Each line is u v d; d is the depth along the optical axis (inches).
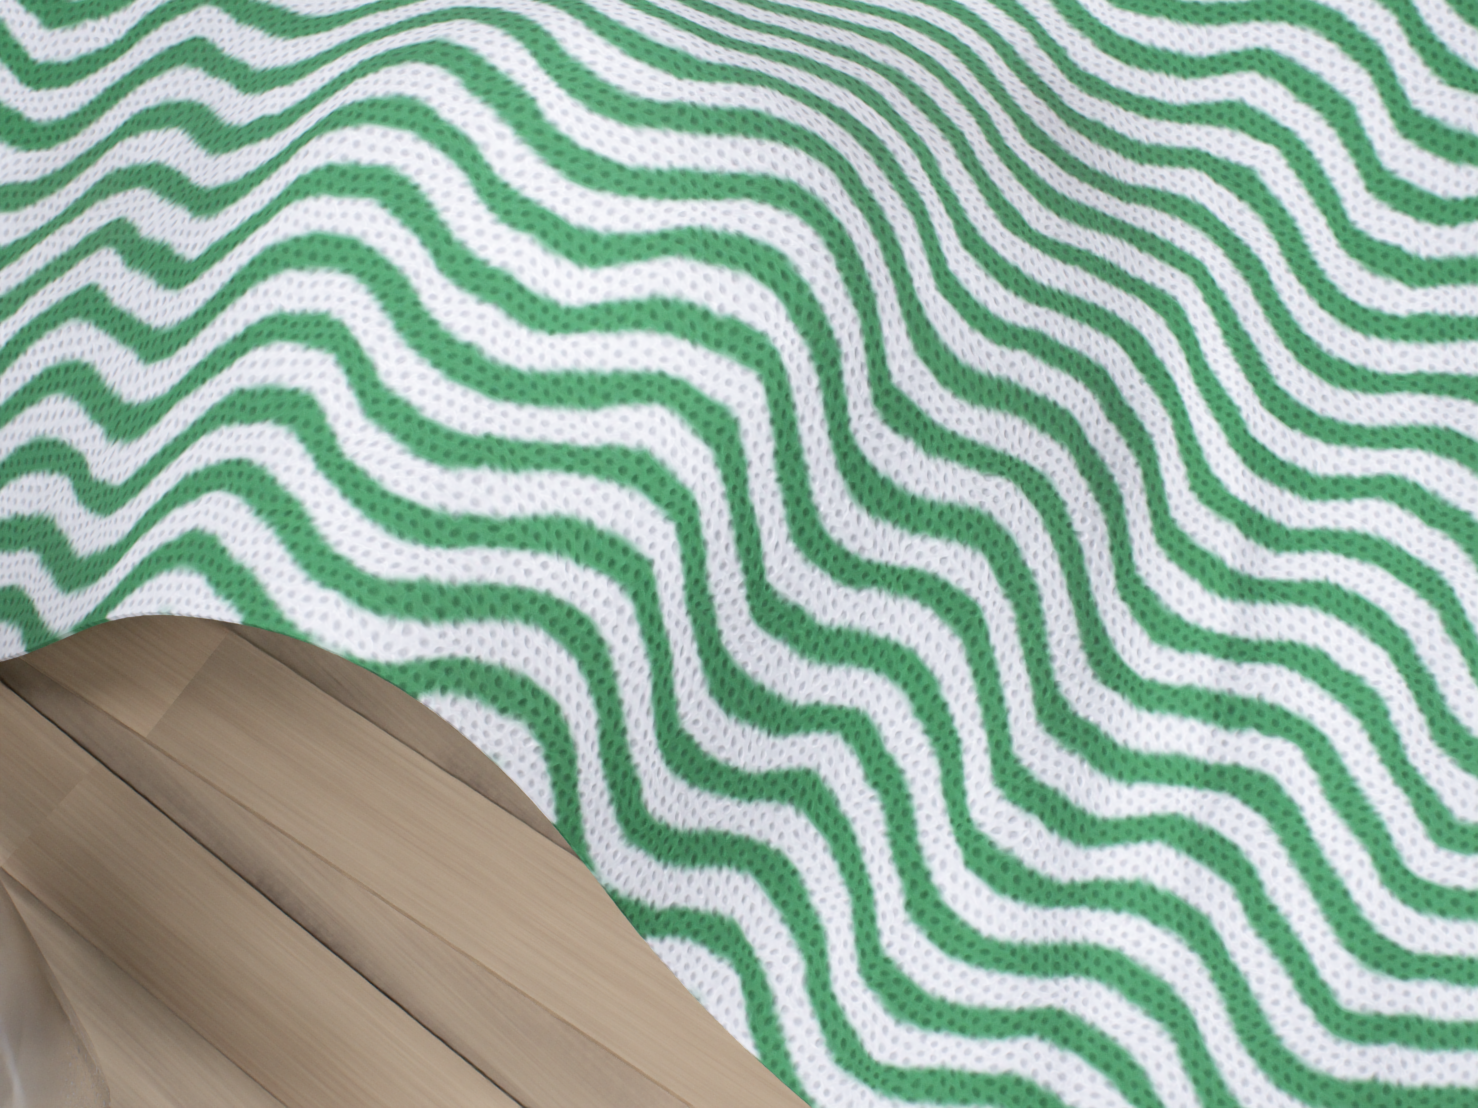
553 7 16.35
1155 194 18.02
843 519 15.89
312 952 16.77
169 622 17.45
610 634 15.15
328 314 15.46
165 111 17.30
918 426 16.14
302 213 15.76
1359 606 17.54
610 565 15.15
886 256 16.10
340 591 14.72
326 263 15.58
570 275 15.45
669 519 15.31
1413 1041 16.69
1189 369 17.56
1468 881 17.03
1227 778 17.07
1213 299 17.88
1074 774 16.80
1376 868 17.04
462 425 15.11
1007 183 17.15
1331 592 17.52
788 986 16.20
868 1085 16.34
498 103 15.87
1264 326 17.97
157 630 17.43
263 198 16.01
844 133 16.35
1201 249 18.02
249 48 17.13
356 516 14.91
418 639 14.68
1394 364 18.16
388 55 16.23
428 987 16.80
